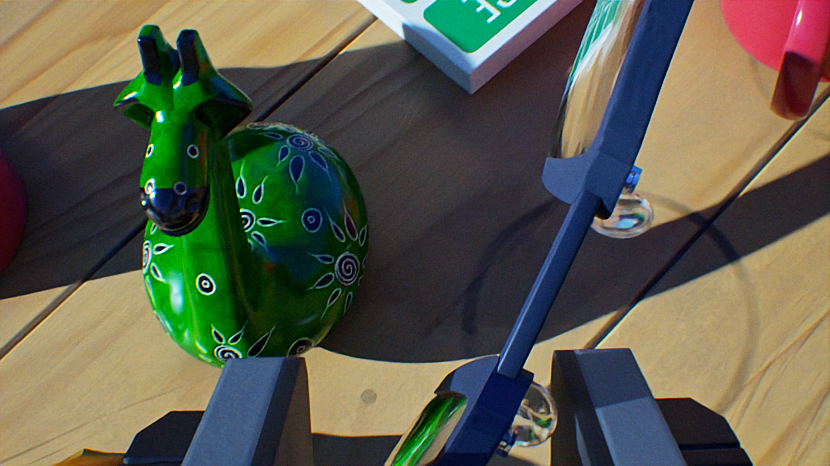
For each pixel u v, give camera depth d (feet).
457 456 0.302
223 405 0.326
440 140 1.636
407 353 1.511
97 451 1.386
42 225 1.643
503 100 1.652
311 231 1.420
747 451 1.414
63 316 1.580
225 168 1.261
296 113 1.677
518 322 0.318
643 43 0.308
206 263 1.294
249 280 1.336
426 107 1.660
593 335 1.496
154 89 1.169
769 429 1.422
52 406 1.527
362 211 1.475
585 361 0.351
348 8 1.745
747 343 1.471
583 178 0.318
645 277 1.521
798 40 1.369
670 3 0.307
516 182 1.597
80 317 1.577
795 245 1.519
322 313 1.414
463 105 1.655
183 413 0.356
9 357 1.563
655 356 1.476
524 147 1.618
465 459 0.302
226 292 1.313
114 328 1.565
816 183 1.552
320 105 1.679
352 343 1.524
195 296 1.323
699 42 1.661
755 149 1.582
